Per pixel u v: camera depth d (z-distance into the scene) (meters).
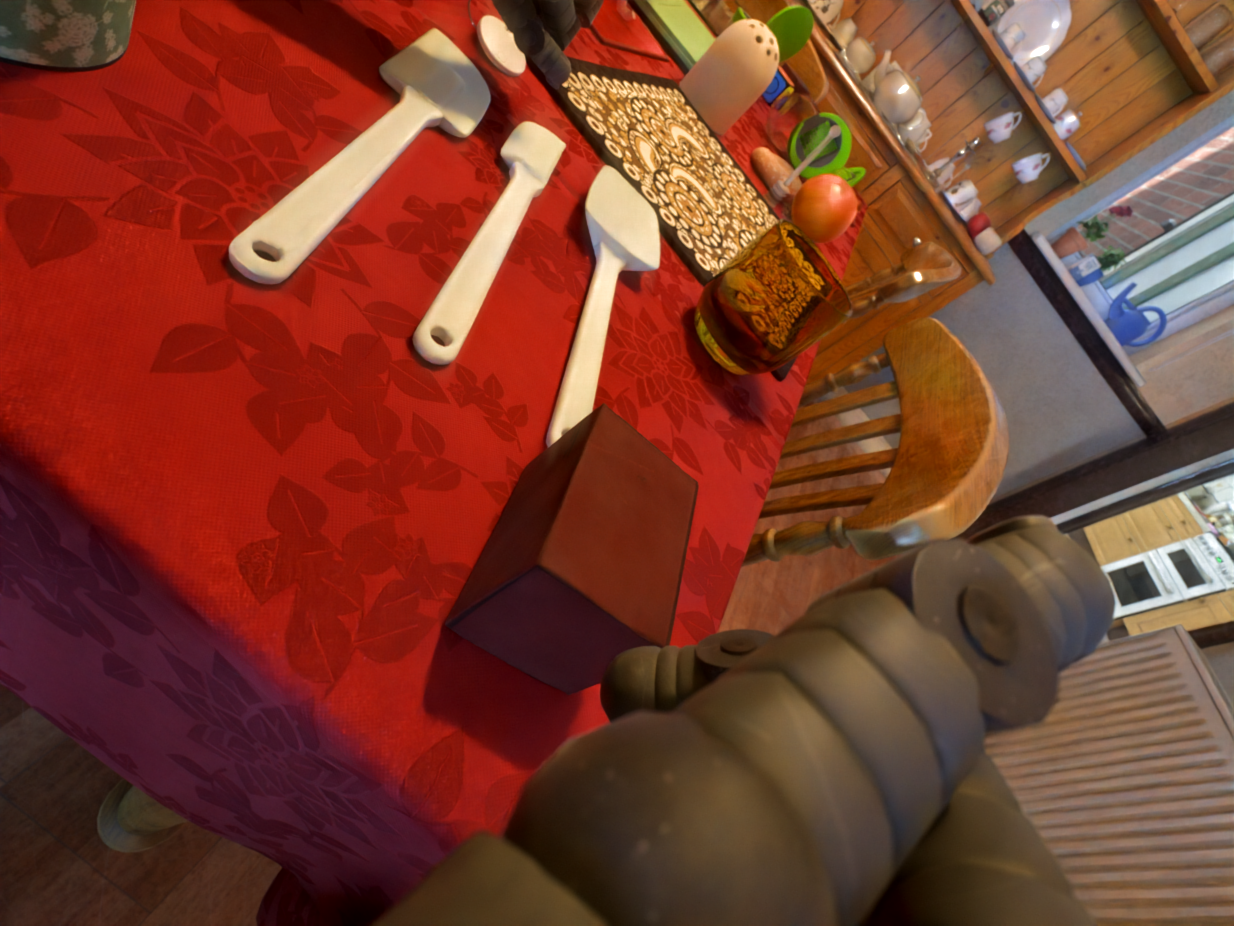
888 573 0.056
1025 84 1.877
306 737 0.163
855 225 1.123
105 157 0.186
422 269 0.257
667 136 0.577
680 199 0.514
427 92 0.310
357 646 0.166
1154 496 2.447
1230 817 1.188
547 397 0.273
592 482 0.187
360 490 0.189
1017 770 1.537
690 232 0.491
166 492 0.153
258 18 0.265
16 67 0.181
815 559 1.973
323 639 0.161
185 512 0.153
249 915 0.670
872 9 2.023
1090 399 2.376
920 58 2.038
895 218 1.917
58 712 0.247
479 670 0.187
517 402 0.258
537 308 0.301
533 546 0.168
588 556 0.170
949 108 2.074
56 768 0.628
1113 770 1.388
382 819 0.173
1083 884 1.267
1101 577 0.065
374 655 0.168
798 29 0.941
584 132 0.445
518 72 0.411
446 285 0.252
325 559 0.171
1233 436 2.163
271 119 0.240
